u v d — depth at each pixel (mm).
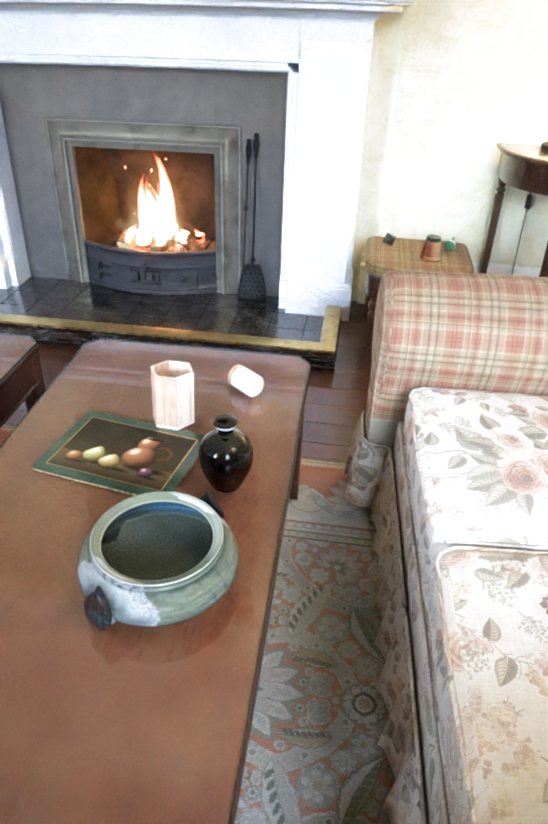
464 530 1137
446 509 1178
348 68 2323
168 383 1289
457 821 793
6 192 2862
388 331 1503
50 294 2987
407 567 1313
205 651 906
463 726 834
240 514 1147
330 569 1619
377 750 1227
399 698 1132
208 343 2503
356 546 1689
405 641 1185
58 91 2669
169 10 2314
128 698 841
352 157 2491
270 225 2852
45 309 2846
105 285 3063
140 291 3008
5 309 2837
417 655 1125
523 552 1104
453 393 1522
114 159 3027
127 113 2679
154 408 1346
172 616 890
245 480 1227
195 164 2987
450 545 1135
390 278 1547
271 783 1169
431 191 2727
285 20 2291
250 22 2311
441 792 878
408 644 1170
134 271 2965
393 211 2797
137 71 2582
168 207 3182
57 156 2812
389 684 1265
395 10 2153
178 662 889
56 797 731
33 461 1257
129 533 1062
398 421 1654
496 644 925
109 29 2390
